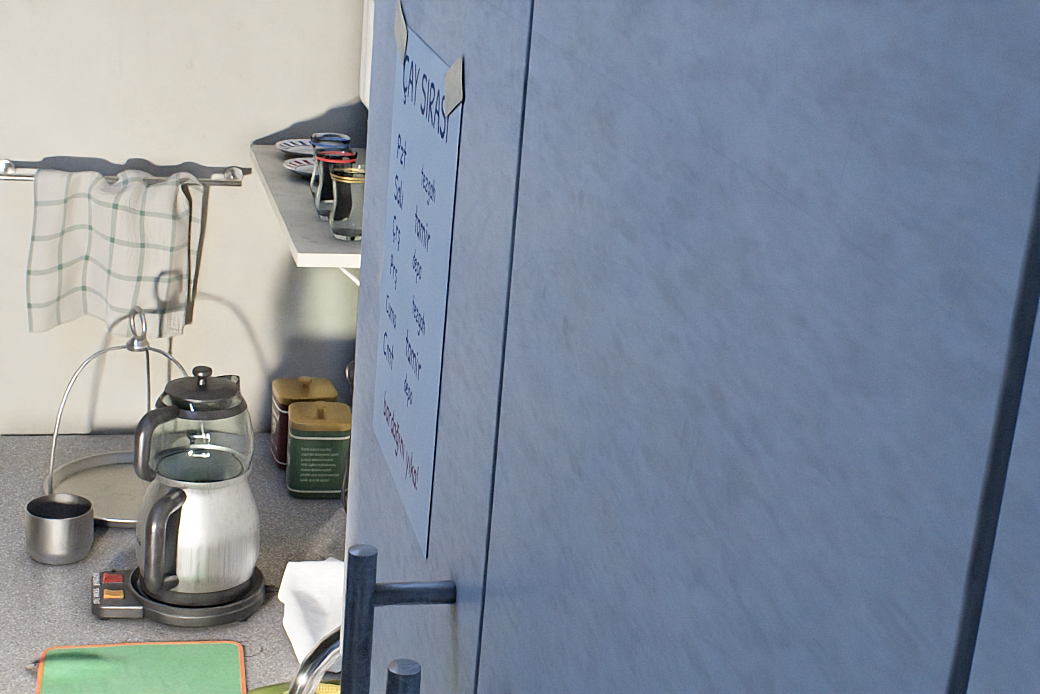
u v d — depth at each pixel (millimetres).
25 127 2595
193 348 2775
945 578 286
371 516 861
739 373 377
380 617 834
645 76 440
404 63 771
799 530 345
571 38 508
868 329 315
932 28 291
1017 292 265
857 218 319
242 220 2728
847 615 323
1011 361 267
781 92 354
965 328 280
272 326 2797
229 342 2787
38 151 2611
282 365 2823
